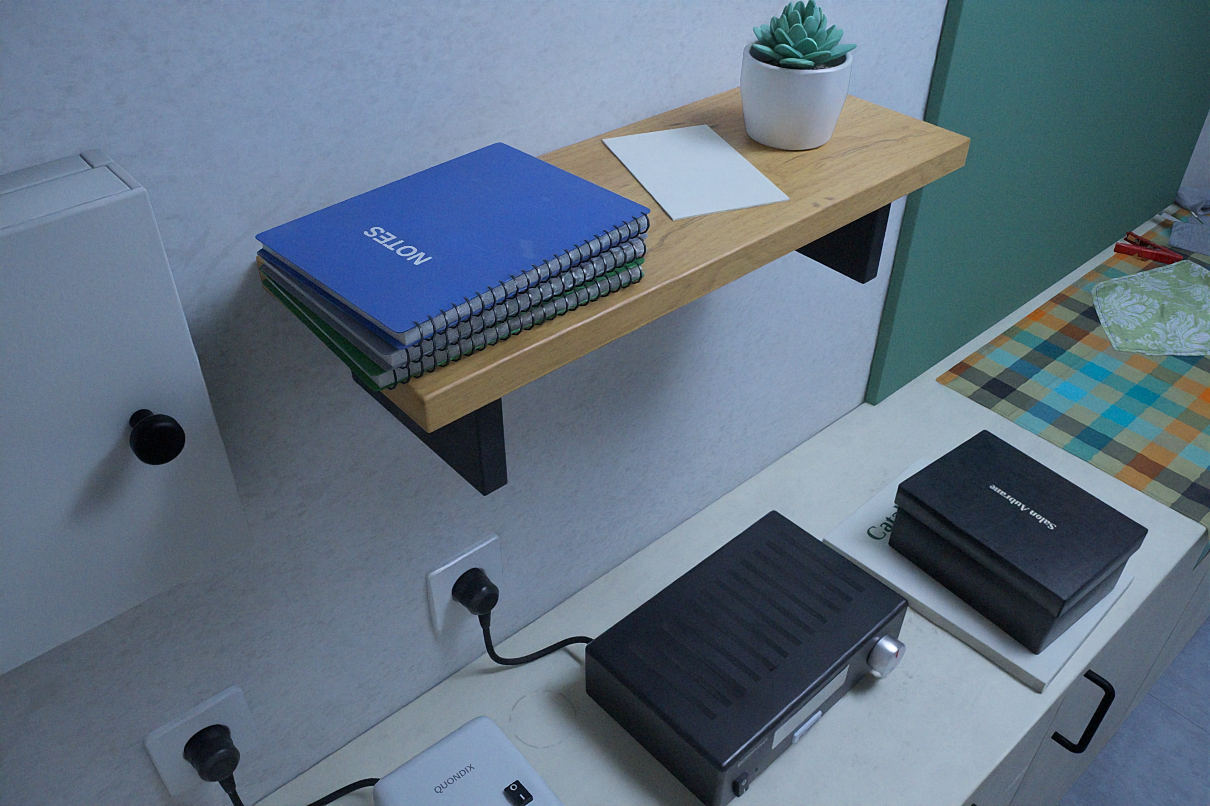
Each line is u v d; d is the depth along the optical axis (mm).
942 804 899
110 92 527
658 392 1019
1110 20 1281
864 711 977
